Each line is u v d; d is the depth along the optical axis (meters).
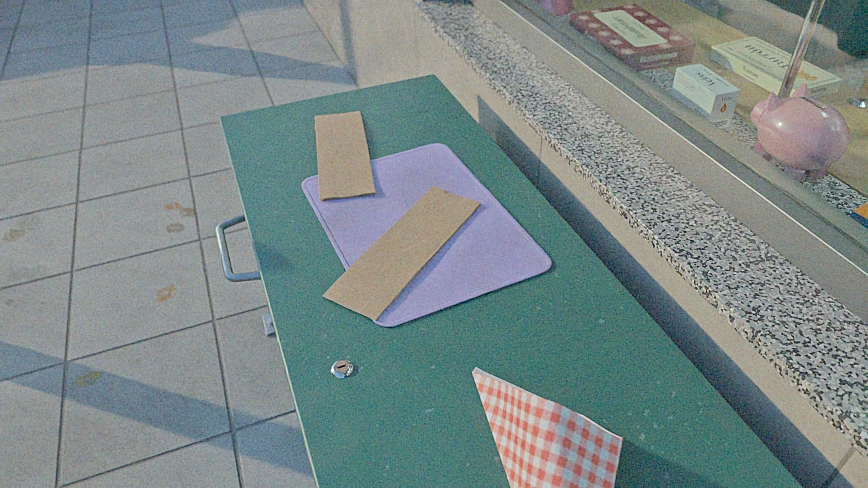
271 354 1.308
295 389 0.664
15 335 1.367
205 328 1.368
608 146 0.912
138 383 1.260
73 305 1.432
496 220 0.866
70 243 1.599
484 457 0.598
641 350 0.691
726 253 0.732
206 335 1.352
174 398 1.231
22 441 1.167
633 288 0.873
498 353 0.693
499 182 0.938
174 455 1.137
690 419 0.624
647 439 0.608
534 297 0.756
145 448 1.149
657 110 0.887
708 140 0.824
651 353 0.687
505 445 0.596
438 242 0.828
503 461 0.591
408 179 0.946
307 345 0.709
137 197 1.743
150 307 1.420
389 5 1.609
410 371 0.678
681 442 0.605
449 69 1.324
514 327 0.721
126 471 1.115
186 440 1.159
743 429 0.614
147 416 1.201
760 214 0.740
